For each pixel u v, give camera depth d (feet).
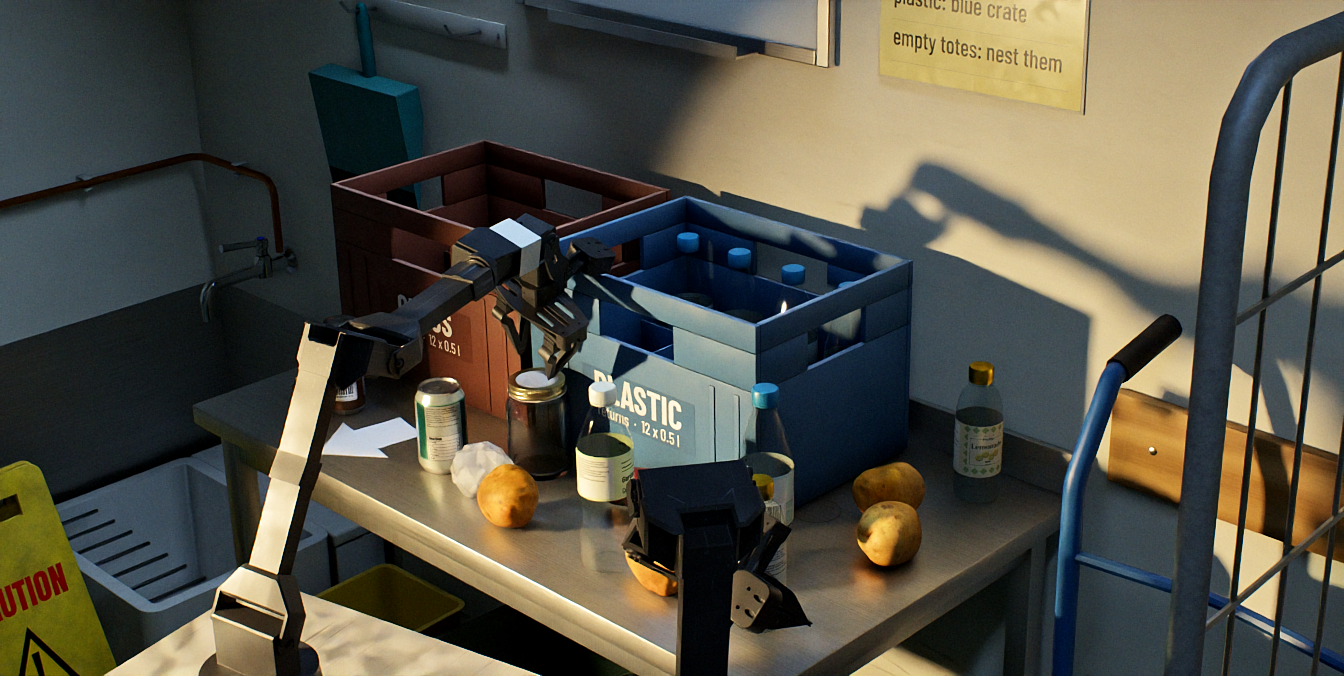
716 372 7.099
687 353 7.189
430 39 9.720
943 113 7.443
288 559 6.093
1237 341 6.769
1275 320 6.635
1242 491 3.788
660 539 4.702
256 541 6.129
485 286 6.711
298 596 6.077
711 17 8.162
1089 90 6.924
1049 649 7.829
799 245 7.927
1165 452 7.047
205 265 11.973
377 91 9.798
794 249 7.954
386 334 6.349
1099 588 7.546
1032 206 7.257
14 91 10.722
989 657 8.089
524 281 7.165
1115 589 7.489
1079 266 7.176
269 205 11.335
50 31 10.794
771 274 8.395
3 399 11.143
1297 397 6.657
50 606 9.947
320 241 11.034
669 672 6.442
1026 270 7.364
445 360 8.387
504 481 7.191
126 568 11.881
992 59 7.189
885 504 6.920
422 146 9.912
